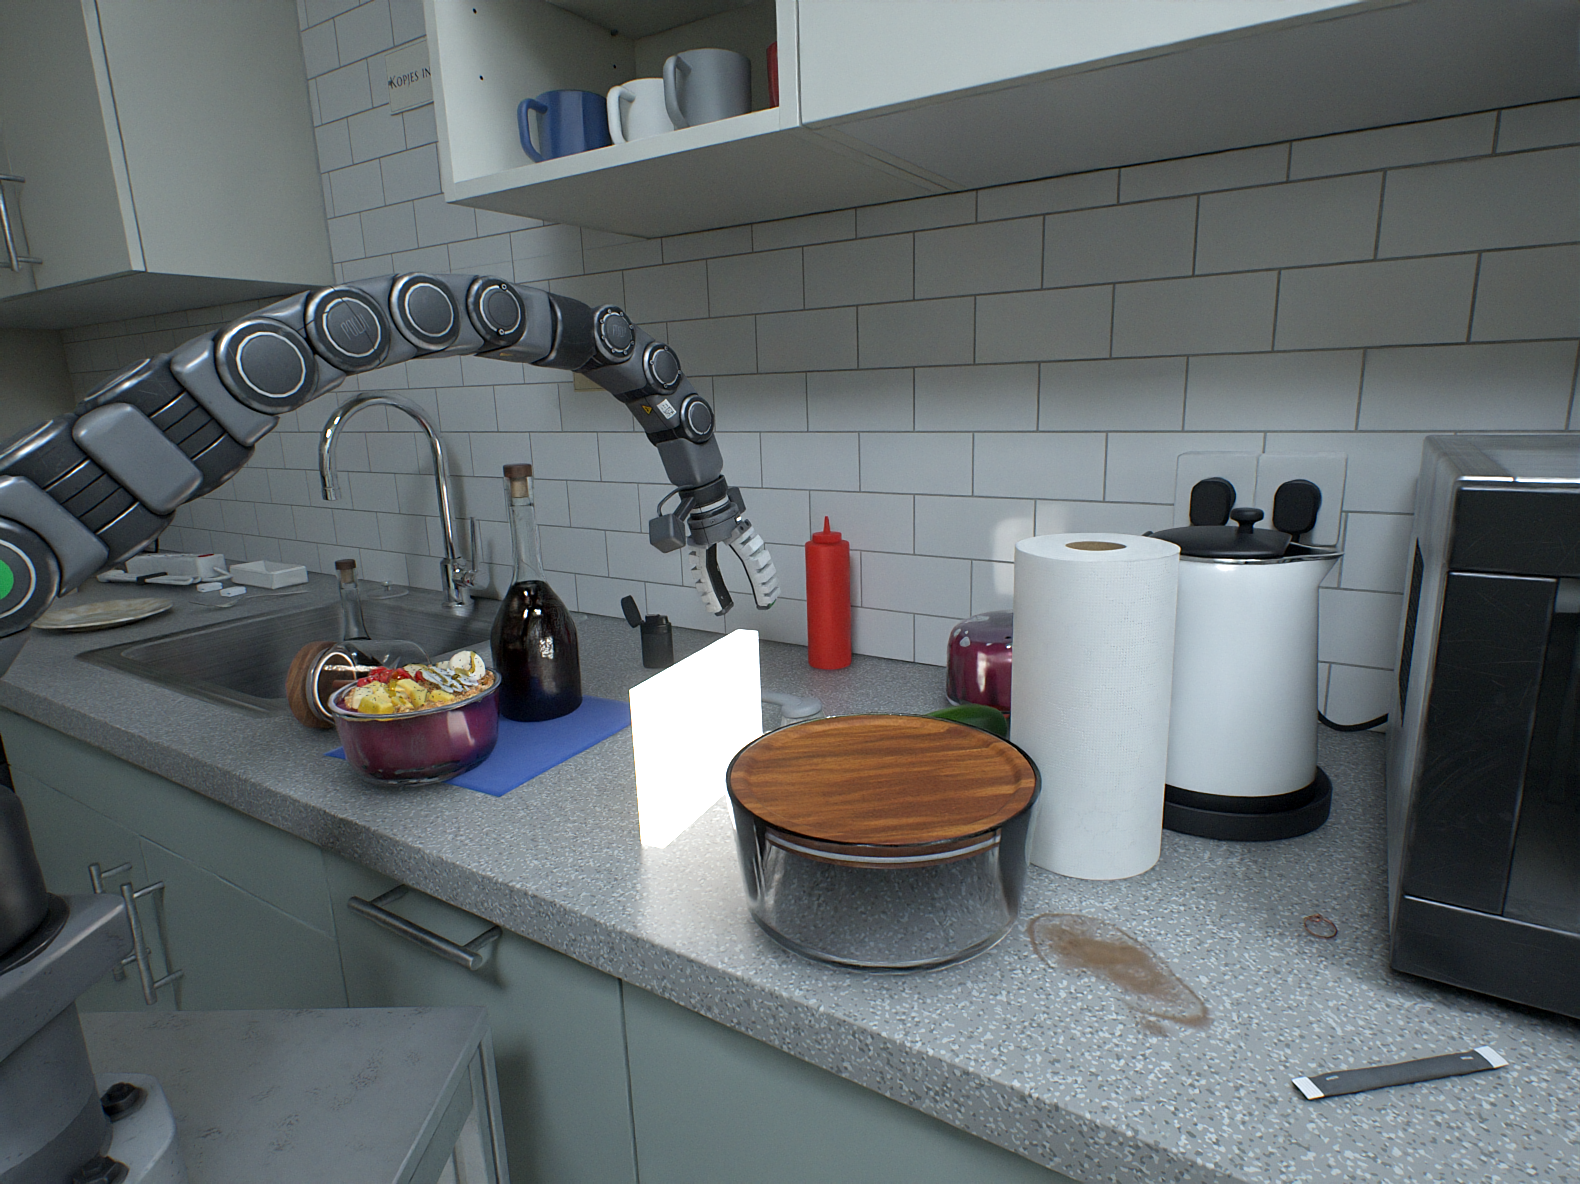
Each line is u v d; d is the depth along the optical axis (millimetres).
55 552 435
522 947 723
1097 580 577
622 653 1207
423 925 800
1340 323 811
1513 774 450
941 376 1027
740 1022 543
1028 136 762
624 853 682
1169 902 596
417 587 1674
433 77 919
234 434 492
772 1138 608
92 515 445
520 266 1352
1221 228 846
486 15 949
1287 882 615
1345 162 785
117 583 1804
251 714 1008
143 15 1326
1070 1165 436
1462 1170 390
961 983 522
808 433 1139
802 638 1212
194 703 1059
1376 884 609
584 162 836
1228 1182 394
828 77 689
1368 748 829
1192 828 679
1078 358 941
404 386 1563
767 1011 528
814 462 1144
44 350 2255
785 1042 525
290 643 1502
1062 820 624
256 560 1974
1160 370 901
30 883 451
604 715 973
